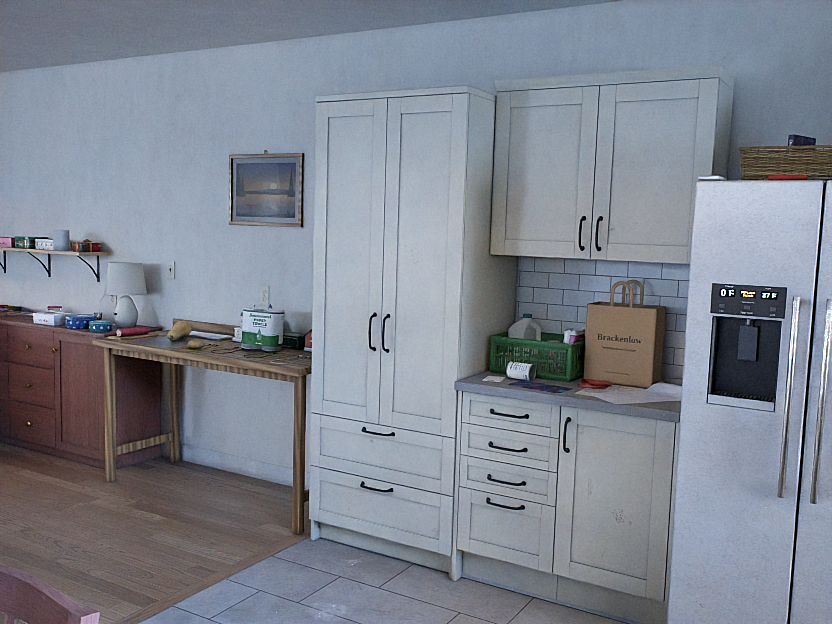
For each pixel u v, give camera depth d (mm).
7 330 5359
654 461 3080
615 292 3713
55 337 5104
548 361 3542
